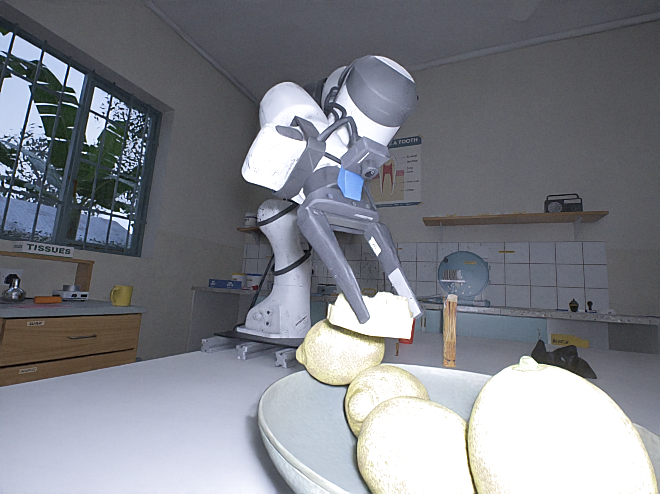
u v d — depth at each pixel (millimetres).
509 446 131
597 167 1991
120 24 1977
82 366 1257
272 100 396
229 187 2925
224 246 2864
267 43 2486
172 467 276
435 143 2470
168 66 2313
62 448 290
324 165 350
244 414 405
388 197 2563
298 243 875
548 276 2002
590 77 2083
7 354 1040
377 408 218
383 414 205
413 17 2160
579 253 1950
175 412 395
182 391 473
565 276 1963
